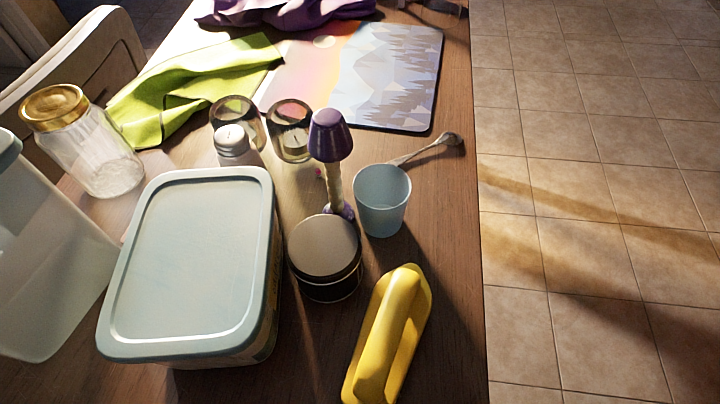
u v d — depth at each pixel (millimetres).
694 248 1319
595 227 1375
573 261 1299
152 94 624
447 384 371
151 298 319
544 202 1442
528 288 1247
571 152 1584
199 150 556
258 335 328
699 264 1285
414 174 523
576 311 1200
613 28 2102
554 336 1159
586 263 1294
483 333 398
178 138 571
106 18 735
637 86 1817
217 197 378
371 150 550
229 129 423
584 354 1126
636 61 1929
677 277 1259
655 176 1504
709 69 1881
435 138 561
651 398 1057
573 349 1135
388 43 696
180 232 355
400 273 353
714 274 1263
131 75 851
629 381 1082
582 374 1095
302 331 402
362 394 303
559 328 1171
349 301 420
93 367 386
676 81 1833
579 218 1398
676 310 1197
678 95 1775
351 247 385
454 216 482
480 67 1925
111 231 479
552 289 1243
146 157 550
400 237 466
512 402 1057
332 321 408
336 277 371
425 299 380
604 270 1278
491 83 1851
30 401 369
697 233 1353
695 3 2234
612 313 1195
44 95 430
